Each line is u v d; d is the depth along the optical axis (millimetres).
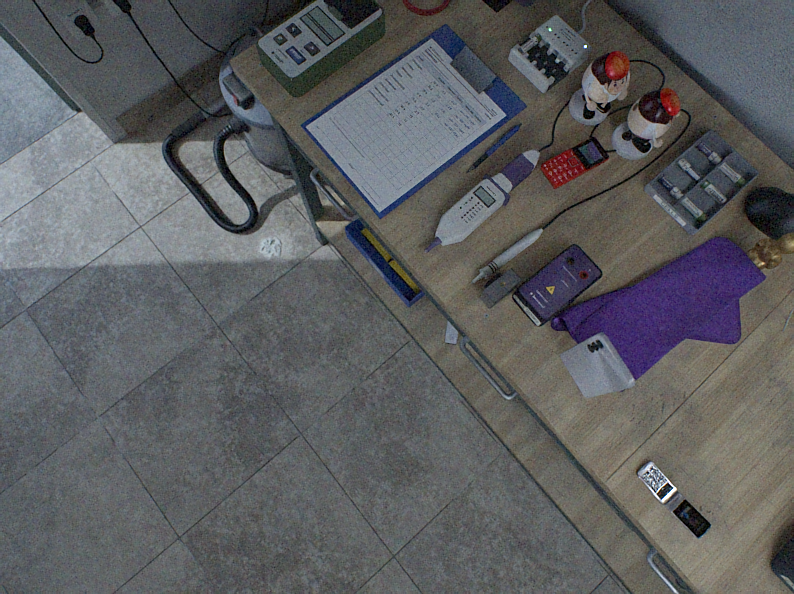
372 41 981
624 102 964
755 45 899
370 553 1546
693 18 956
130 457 1611
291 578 1527
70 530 1553
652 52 994
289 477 1600
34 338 1704
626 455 798
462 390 1476
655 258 883
